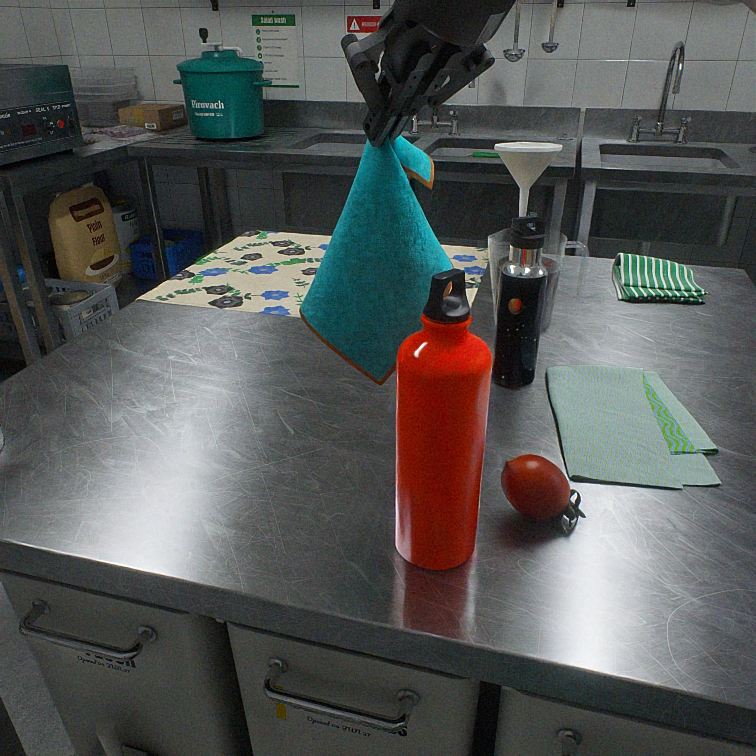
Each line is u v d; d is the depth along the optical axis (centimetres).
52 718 140.7
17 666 152.1
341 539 60.0
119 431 76.2
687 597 53.9
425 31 43.3
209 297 113.8
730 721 46.3
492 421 78.0
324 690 72.8
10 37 284.9
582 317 105.8
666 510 63.5
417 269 56.5
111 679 84.3
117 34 311.9
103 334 100.4
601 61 263.7
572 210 293.6
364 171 54.8
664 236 230.9
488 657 49.9
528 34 266.2
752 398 82.6
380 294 57.4
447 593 54.3
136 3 302.7
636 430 74.5
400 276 56.5
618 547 59.0
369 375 61.2
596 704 49.1
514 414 79.4
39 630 75.9
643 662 48.4
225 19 295.4
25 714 141.5
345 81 293.9
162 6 300.2
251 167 254.4
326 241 143.3
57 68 232.6
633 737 62.9
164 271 287.4
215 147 257.0
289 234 147.5
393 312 58.0
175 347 96.2
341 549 58.9
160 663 79.1
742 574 56.1
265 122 310.3
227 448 73.1
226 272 125.4
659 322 103.9
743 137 260.9
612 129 272.2
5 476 68.6
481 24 40.9
